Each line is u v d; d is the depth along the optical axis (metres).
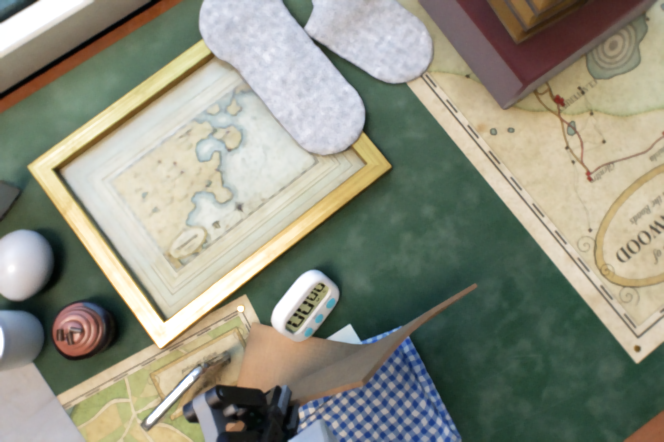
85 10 0.620
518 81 0.585
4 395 0.602
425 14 0.675
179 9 0.675
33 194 0.638
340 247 0.631
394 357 0.588
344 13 0.643
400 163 0.646
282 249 0.610
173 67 0.642
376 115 0.655
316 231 0.633
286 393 0.387
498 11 0.586
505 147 0.649
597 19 0.589
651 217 0.637
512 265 0.628
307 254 0.629
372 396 0.589
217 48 0.638
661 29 0.673
